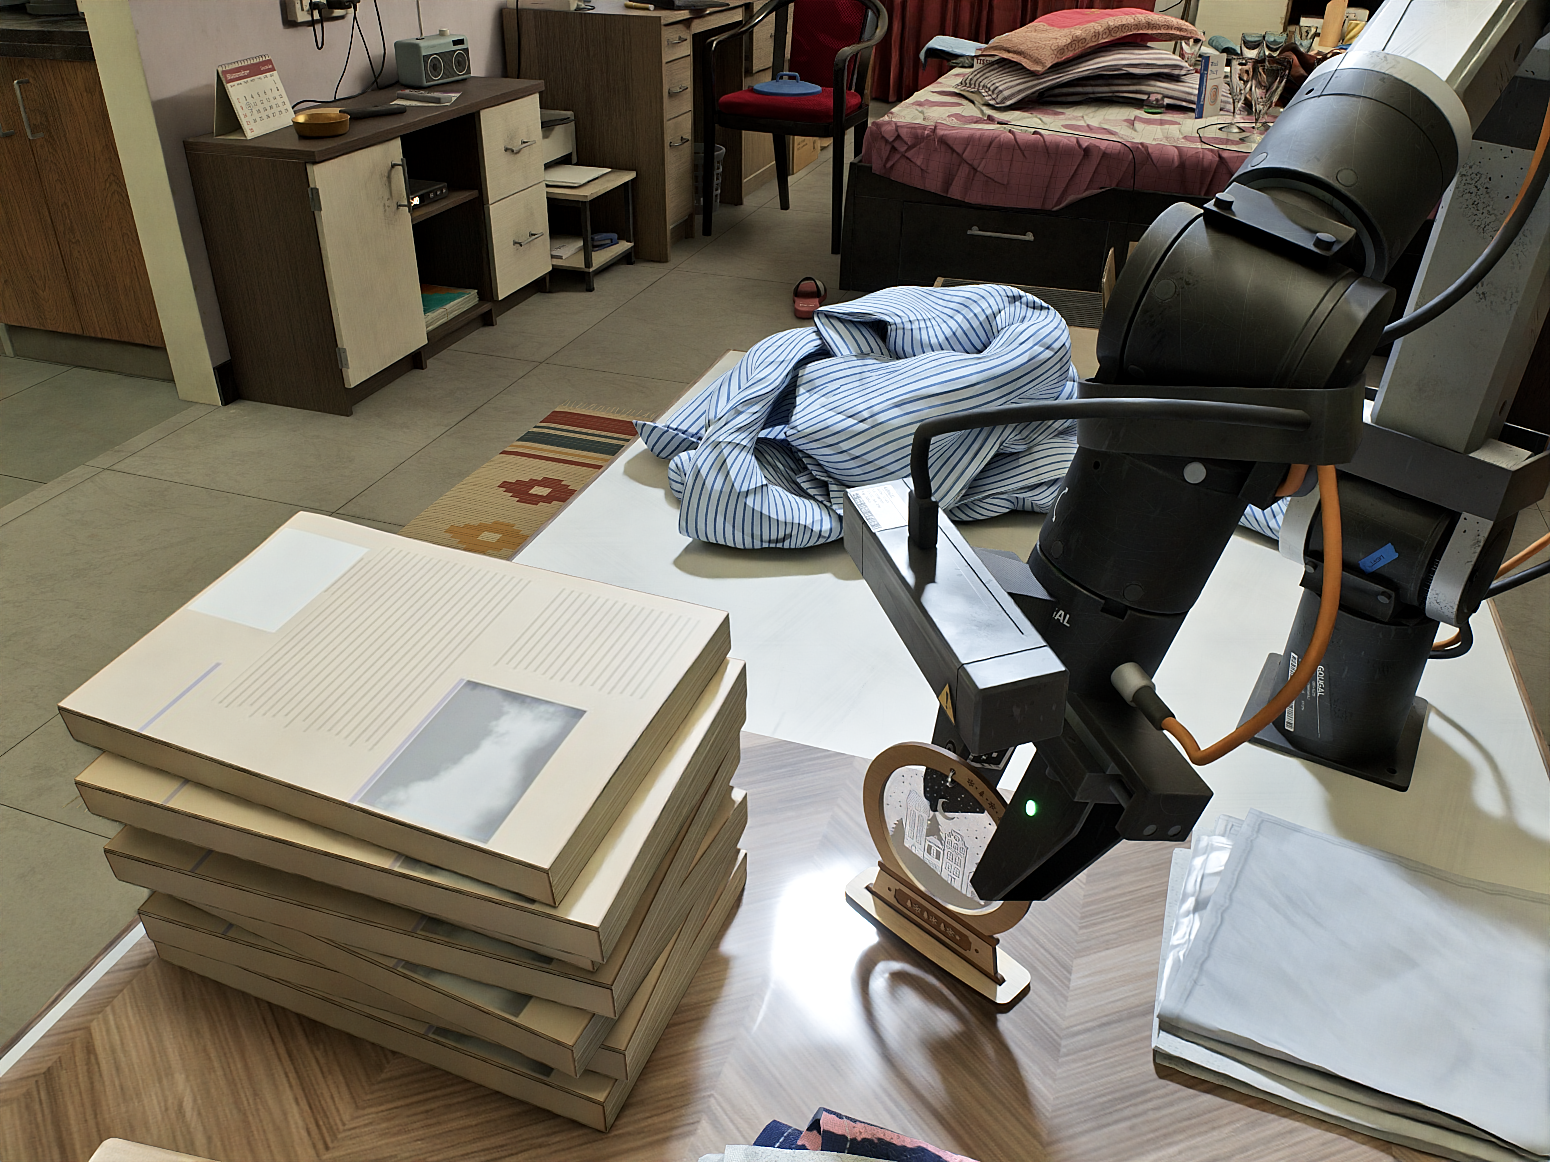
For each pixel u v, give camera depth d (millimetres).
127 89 2481
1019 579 396
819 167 5209
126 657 456
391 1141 428
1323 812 591
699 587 765
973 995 490
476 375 3038
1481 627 740
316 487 2486
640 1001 438
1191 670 695
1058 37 3659
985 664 345
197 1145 424
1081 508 383
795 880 545
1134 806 367
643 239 3896
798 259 3978
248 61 2591
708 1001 485
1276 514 820
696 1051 464
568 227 3960
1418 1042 461
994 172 3364
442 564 500
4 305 3005
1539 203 489
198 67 2583
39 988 1369
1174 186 3250
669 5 3675
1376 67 359
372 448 2654
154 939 479
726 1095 448
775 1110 443
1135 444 364
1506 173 495
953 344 831
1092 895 539
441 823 381
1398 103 353
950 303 849
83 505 2401
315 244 2586
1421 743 639
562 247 3740
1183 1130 437
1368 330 340
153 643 463
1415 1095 434
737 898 534
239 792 415
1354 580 578
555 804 386
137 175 2585
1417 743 632
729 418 787
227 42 2649
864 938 516
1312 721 617
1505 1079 441
